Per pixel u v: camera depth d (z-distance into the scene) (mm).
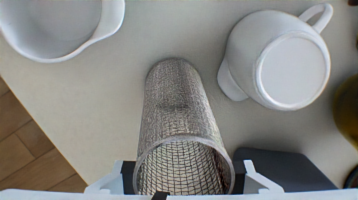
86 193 173
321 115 360
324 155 378
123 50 323
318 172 323
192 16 316
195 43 325
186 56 329
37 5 295
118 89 336
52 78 328
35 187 1218
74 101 338
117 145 357
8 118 1118
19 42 254
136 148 359
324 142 372
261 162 327
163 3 311
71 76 329
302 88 268
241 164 205
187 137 173
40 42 280
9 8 255
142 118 238
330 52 336
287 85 267
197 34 323
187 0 311
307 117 360
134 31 318
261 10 312
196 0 312
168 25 318
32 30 284
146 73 333
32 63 322
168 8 313
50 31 301
